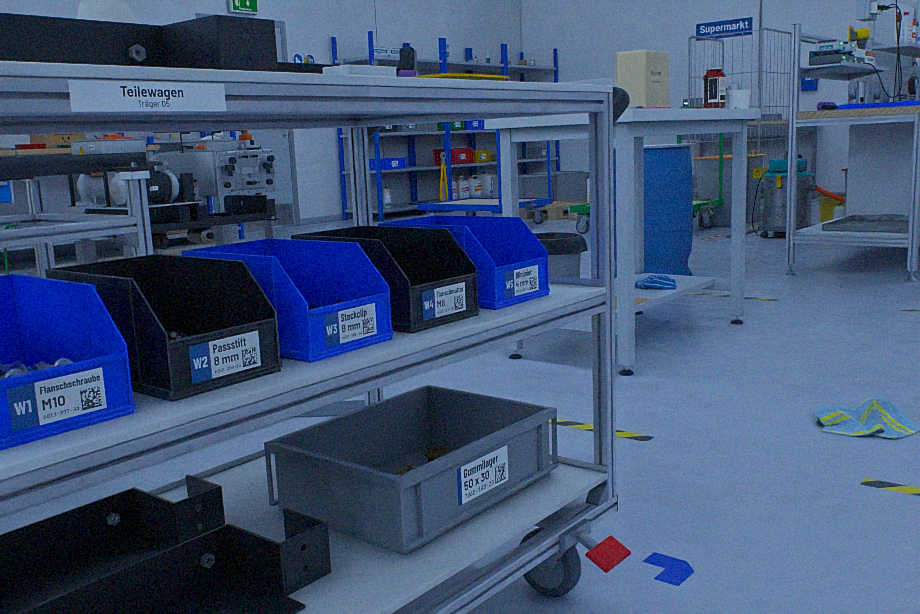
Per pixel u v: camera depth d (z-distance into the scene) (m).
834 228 4.968
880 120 4.597
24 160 2.200
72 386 0.832
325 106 0.984
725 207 7.605
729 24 10.575
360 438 1.581
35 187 2.704
